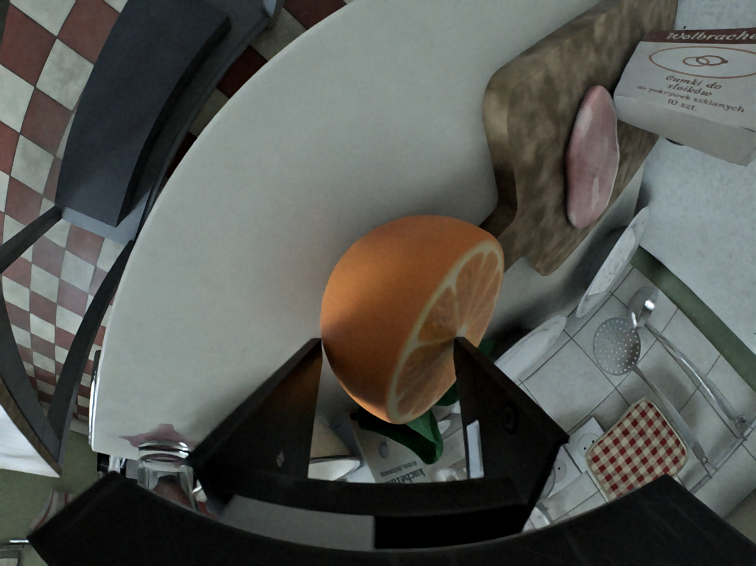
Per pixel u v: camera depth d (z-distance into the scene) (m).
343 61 0.071
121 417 0.141
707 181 0.127
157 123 0.383
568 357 0.435
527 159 0.115
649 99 0.066
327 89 0.077
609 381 0.360
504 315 0.282
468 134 0.112
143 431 0.164
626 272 0.400
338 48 0.066
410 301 0.072
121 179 0.400
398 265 0.077
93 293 0.700
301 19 0.454
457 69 0.084
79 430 0.969
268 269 0.123
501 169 0.126
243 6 0.299
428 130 0.104
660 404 0.266
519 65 0.079
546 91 0.086
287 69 0.066
